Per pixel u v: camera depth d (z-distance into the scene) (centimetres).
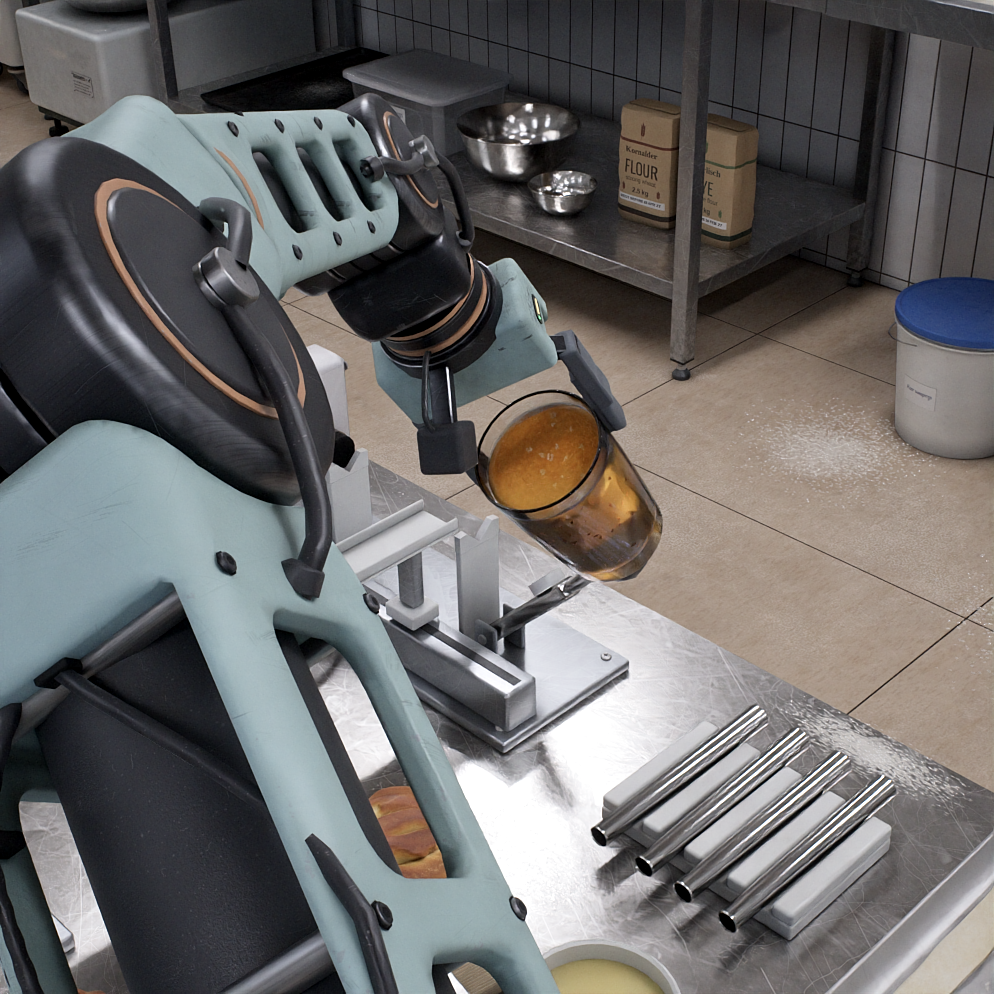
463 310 78.8
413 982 28.8
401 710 35.7
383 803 101.7
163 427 33.9
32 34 457.2
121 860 32.1
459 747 113.7
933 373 301.0
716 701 117.4
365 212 64.1
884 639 261.5
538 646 121.9
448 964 34.5
